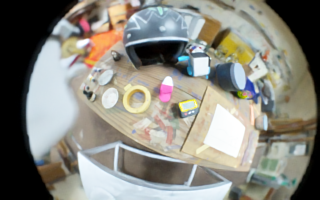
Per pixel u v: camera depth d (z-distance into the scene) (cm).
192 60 26.6
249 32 54.9
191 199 26.7
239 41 76.1
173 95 32.0
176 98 32.0
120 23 84.8
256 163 121.4
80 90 24.8
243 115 36.2
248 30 52.2
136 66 26.4
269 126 37.7
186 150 28.2
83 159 21.1
